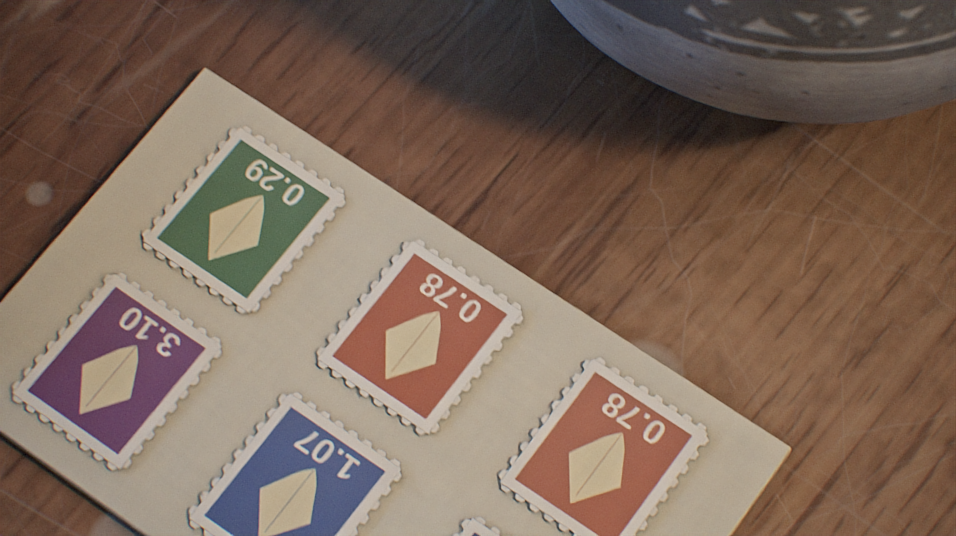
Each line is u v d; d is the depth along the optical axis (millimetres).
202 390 424
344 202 438
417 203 441
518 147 446
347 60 453
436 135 447
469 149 446
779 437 423
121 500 416
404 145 446
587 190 443
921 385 428
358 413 422
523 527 414
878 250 438
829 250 438
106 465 418
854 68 396
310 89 451
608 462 418
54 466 418
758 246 438
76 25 456
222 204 438
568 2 415
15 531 416
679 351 430
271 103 450
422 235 436
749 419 425
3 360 426
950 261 437
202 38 455
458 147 446
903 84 402
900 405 426
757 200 442
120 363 425
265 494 416
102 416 421
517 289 432
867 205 442
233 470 417
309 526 413
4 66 452
